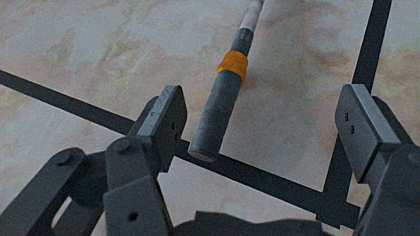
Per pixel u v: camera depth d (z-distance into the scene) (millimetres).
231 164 207
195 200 199
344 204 179
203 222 58
